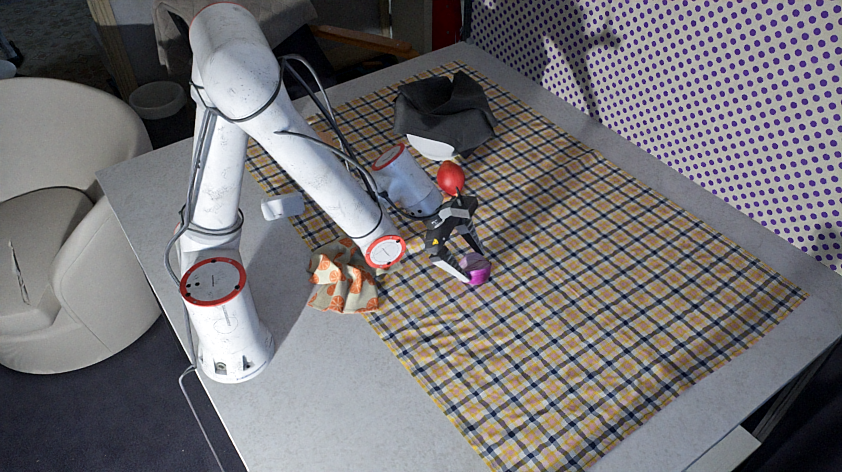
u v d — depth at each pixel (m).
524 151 1.732
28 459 1.980
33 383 2.182
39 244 2.065
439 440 1.128
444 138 1.567
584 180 1.640
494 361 1.246
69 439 2.029
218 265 1.151
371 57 3.764
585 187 1.619
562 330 1.297
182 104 2.967
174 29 2.477
